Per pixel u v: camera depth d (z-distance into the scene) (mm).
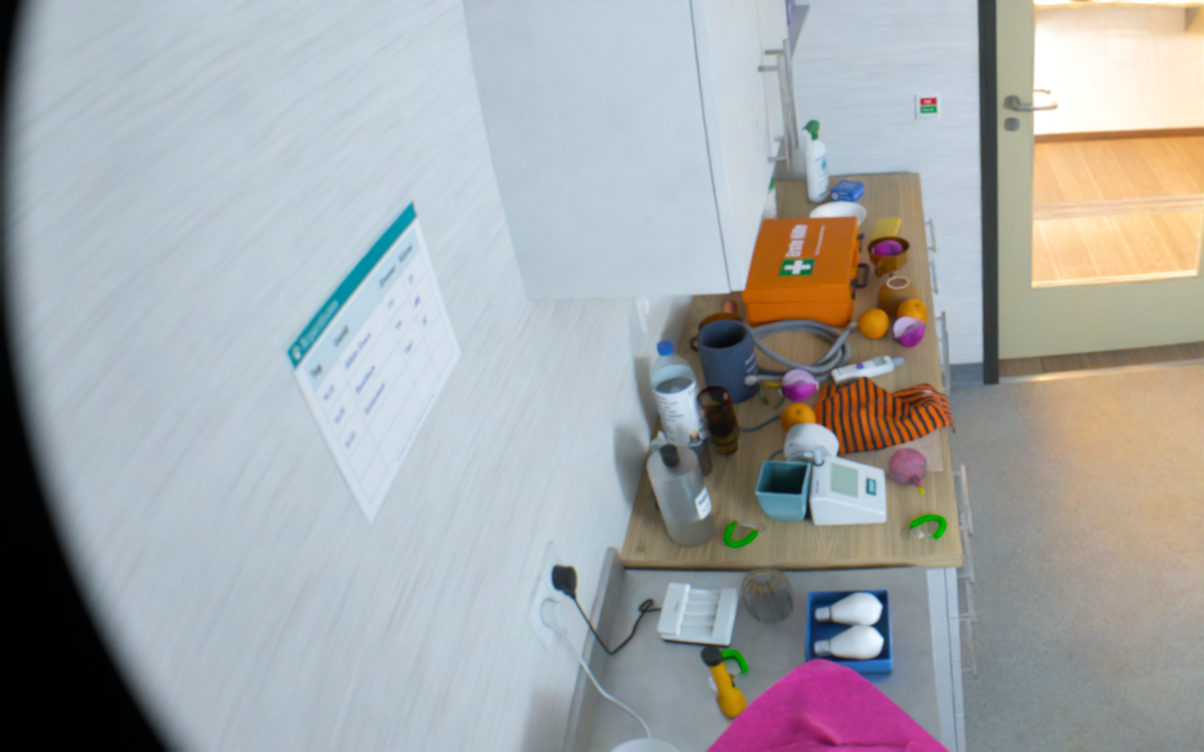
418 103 868
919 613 1341
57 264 302
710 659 1076
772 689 1186
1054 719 2015
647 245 1153
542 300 1228
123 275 375
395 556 708
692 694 1167
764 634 1289
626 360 1622
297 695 474
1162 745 1914
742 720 1127
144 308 397
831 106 2811
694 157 1105
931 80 2806
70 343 308
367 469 685
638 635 1264
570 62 1032
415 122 861
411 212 839
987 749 1935
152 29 407
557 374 1259
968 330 3229
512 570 983
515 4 989
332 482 624
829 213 2571
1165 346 3520
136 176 395
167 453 398
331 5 673
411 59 848
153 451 382
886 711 1160
